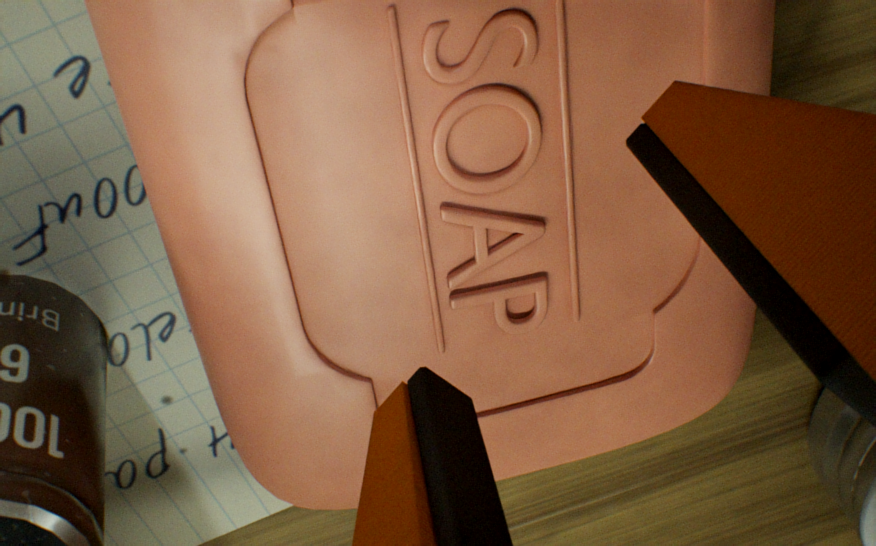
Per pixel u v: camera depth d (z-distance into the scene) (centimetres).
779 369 17.2
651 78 10.6
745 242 6.0
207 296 11.3
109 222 13.2
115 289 13.7
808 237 5.4
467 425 8.0
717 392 13.6
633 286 12.0
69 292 13.6
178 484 15.7
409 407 8.1
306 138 10.2
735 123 6.6
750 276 5.8
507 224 11.0
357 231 10.8
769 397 17.5
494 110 10.4
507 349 12.1
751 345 16.8
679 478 18.1
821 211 5.4
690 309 12.4
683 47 10.6
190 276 11.3
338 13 9.5
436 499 7.0
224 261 10.9
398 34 9.7
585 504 17.9
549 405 12.7
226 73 9.7
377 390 12.1
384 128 10.2
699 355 12.9
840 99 14.6
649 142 7.5
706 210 6.5
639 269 11.9
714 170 6.5
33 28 11.8
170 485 15.7
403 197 10.7
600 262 11.7
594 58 10.3
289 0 9.3
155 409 14.9
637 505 18.2
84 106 12.3
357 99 10.0
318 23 9.5
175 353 14.4
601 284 11.9
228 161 10.2
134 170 12.9
